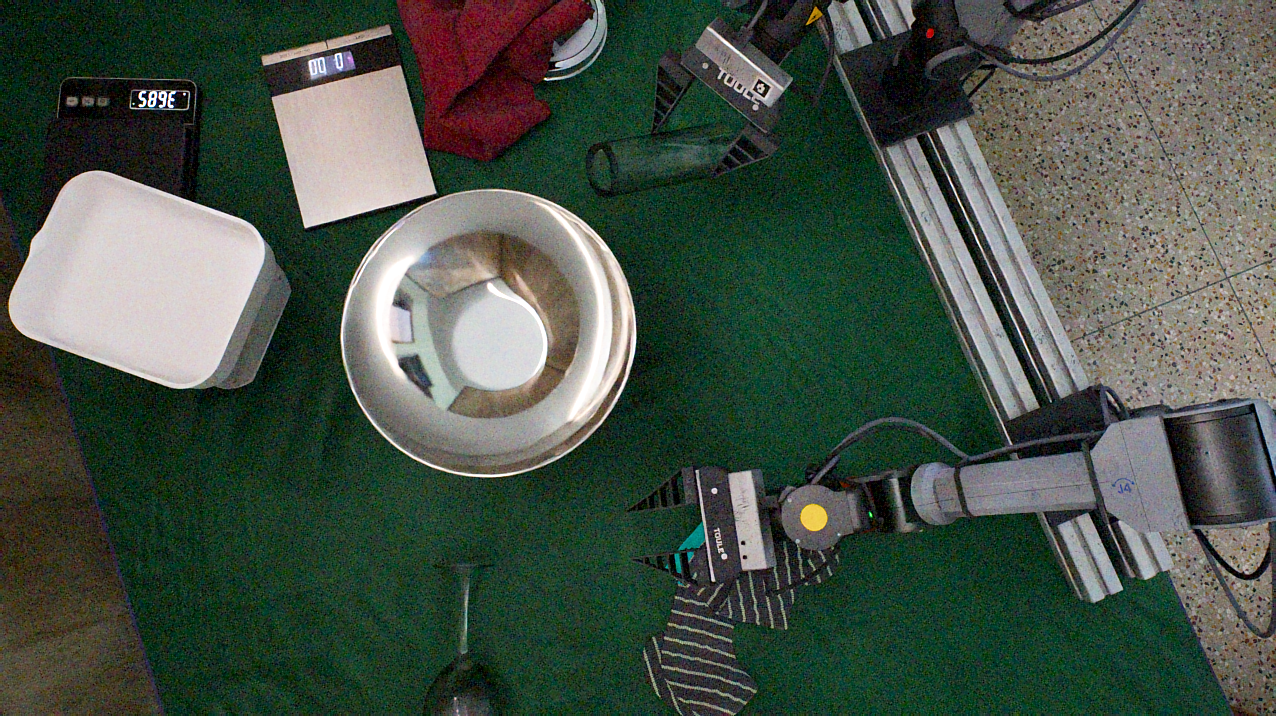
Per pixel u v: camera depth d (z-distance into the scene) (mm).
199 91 1047
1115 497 641
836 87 1105
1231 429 590
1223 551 1797
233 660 962
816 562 1006
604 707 975
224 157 1049
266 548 982
